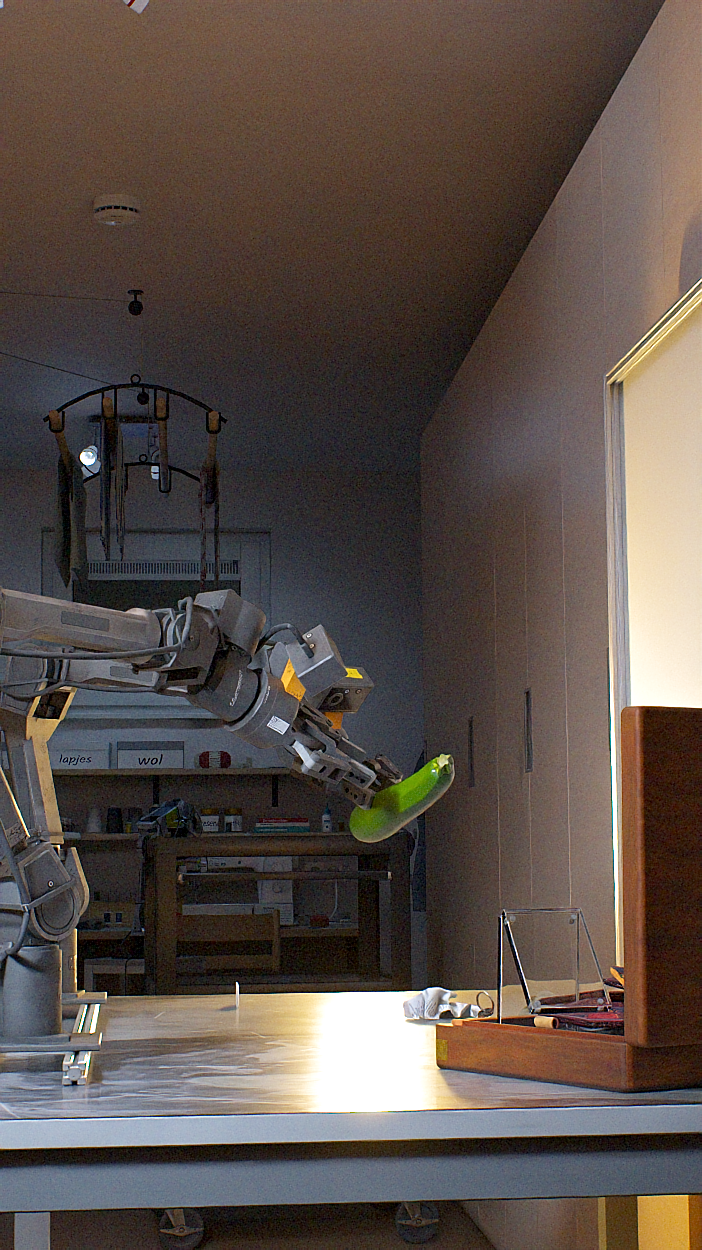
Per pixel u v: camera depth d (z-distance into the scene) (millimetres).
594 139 3772
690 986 1715
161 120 4382
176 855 5454
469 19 3870
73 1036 1998
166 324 6046
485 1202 5136
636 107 3423
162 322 6023
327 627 8268
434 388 6900
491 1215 5036
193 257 5379
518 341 4627
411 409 7218
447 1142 1618
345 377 6731
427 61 4072
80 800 8115
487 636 5100
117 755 7969
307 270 5507
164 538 8356
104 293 5710
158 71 4110
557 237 4145
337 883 8160
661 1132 1627
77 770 7937
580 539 3908
